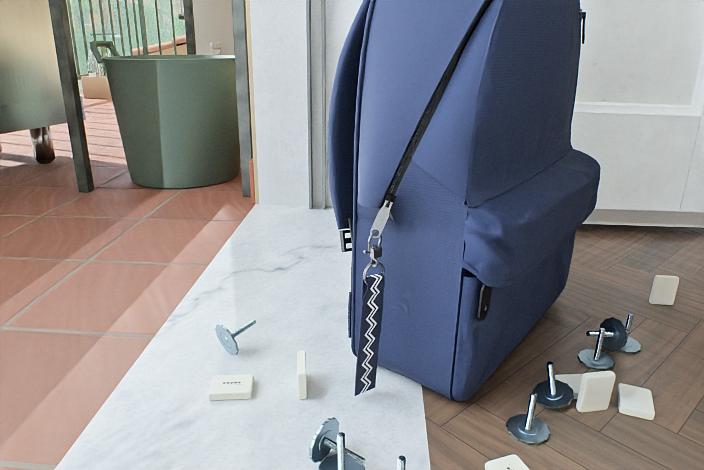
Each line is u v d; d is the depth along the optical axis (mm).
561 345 586
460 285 433
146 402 483
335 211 541
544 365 549
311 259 806
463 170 399
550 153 556
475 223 409
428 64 394
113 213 1000
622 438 446
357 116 452
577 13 534
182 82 1069
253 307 660
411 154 417
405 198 435
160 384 509
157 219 970
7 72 1180
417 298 468
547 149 537
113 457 417
